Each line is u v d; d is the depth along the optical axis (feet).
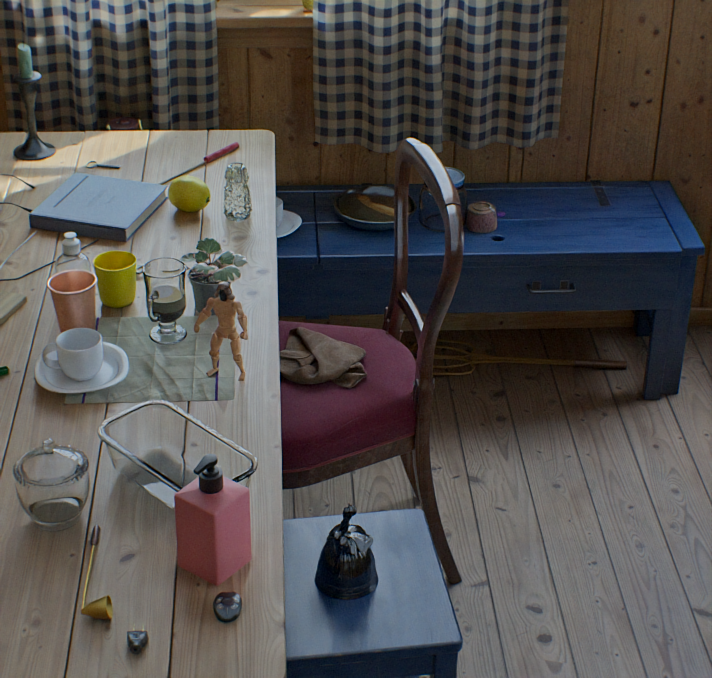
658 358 12.705
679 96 12.895
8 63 12.100
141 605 6.865
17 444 7.935
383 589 8.500
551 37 12.253
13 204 10.177
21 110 12.294
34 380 8.468
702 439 12.441
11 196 10.481
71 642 6.653
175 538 7.282
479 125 12.394
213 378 8.505
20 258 9.704
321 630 8.203
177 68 12.112
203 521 6.830
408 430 10.063
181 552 7.034
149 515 7.433
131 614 6.812
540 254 12.026
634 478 11.963
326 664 8.069
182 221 10.188
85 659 6.560
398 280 10.522
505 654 10.219
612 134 13.037
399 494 11.739
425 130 12.353
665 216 12.638
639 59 12.703
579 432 12.503
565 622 10.503
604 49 12.652
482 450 12.262
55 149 11.125
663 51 12.680
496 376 13.226
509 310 12.383
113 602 6.880
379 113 12.256
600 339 13.791
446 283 9.314
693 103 12.936
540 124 12.580
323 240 12.146
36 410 8.211
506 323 13.877
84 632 6.706
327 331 10.705
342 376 10.080
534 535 11.327
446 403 12.847
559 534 11.341
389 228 12.239
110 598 6.903
